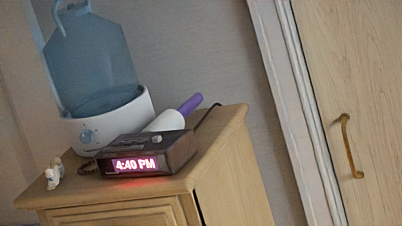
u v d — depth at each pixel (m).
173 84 2.152
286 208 2.183
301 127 2.074
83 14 1.893
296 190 2.155
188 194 1.747
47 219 1.869
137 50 2.148
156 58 2.140
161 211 1.763
